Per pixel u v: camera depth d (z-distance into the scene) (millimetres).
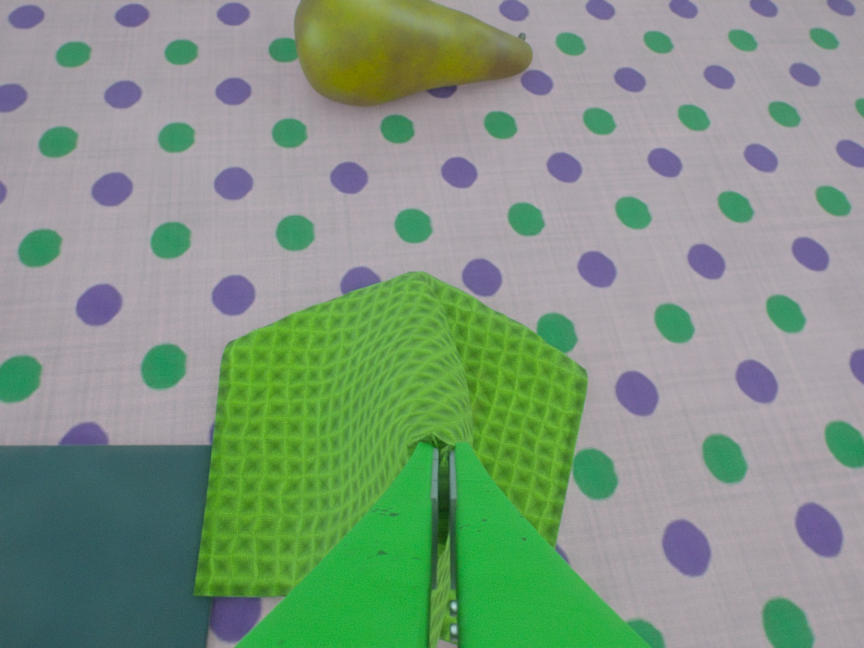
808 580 259
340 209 330
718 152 372
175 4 397
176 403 273
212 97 361
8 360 276
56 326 286
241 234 318
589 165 359
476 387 282
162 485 253
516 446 272
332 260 314
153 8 393
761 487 276
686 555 259
